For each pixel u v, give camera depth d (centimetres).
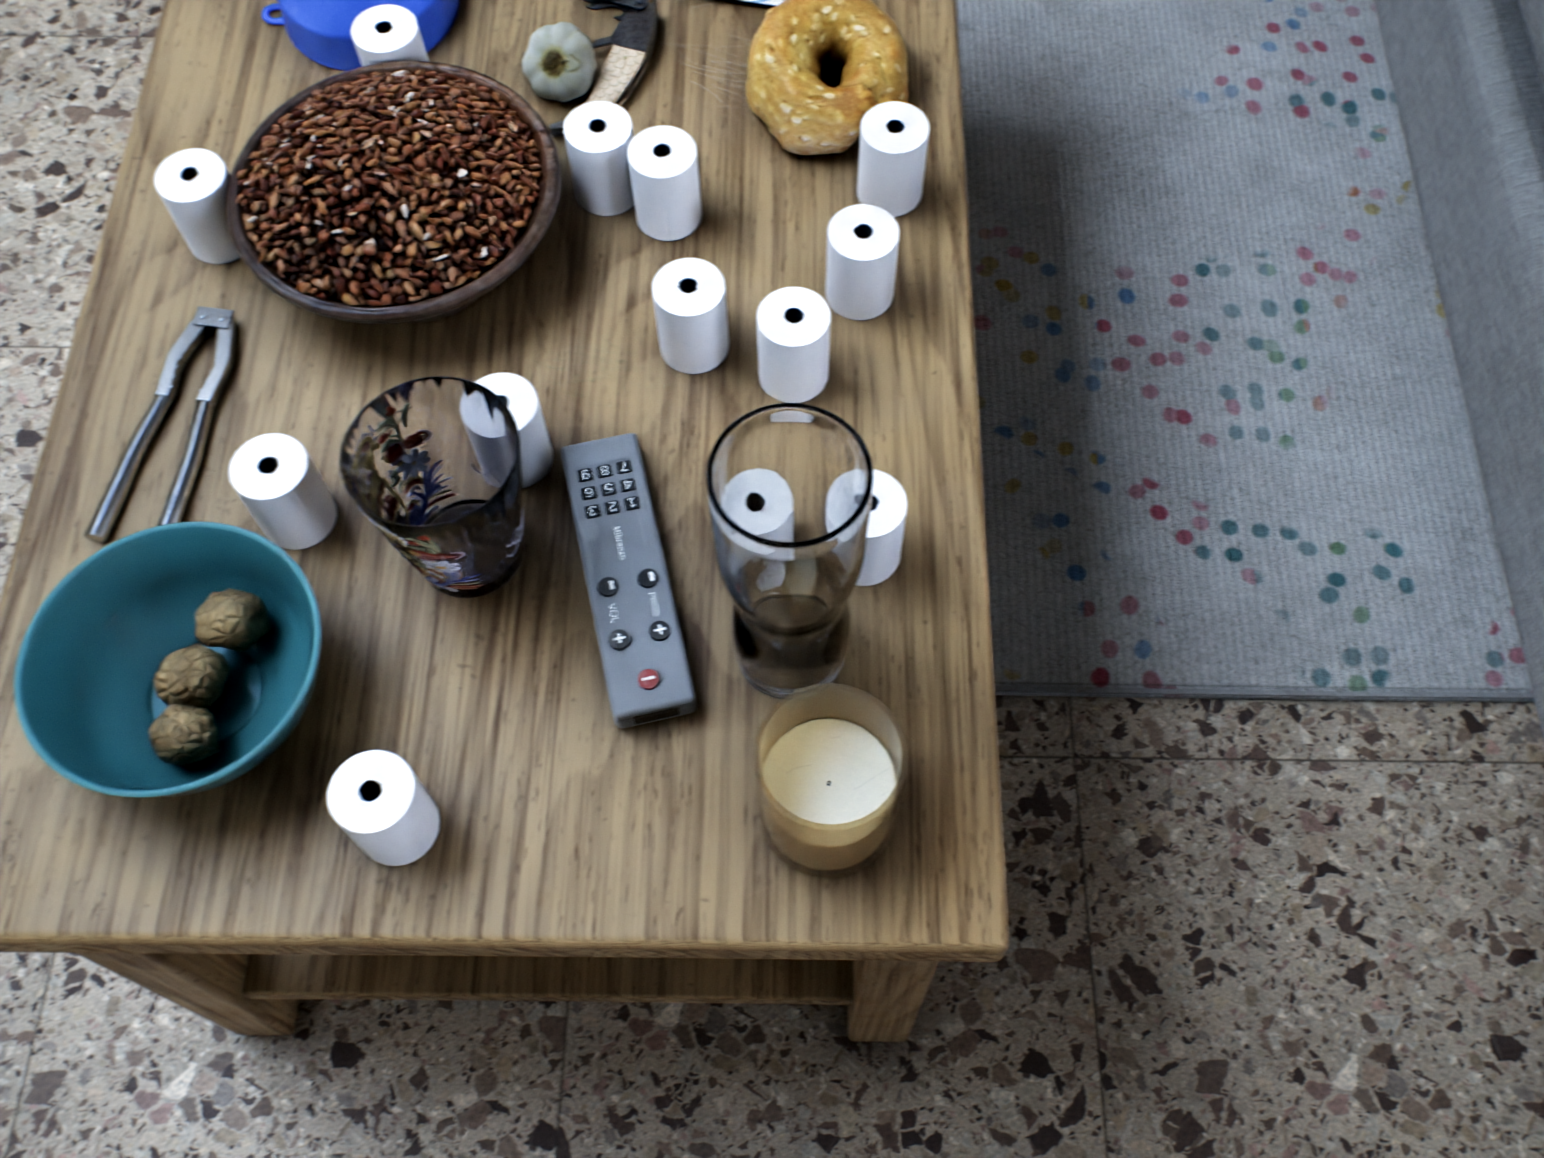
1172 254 143.6
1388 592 127.1
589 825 76.0
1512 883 116.3
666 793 76.7
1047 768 121.0
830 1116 109.1
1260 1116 108.8
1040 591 127.5
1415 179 127.6
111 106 154.7
